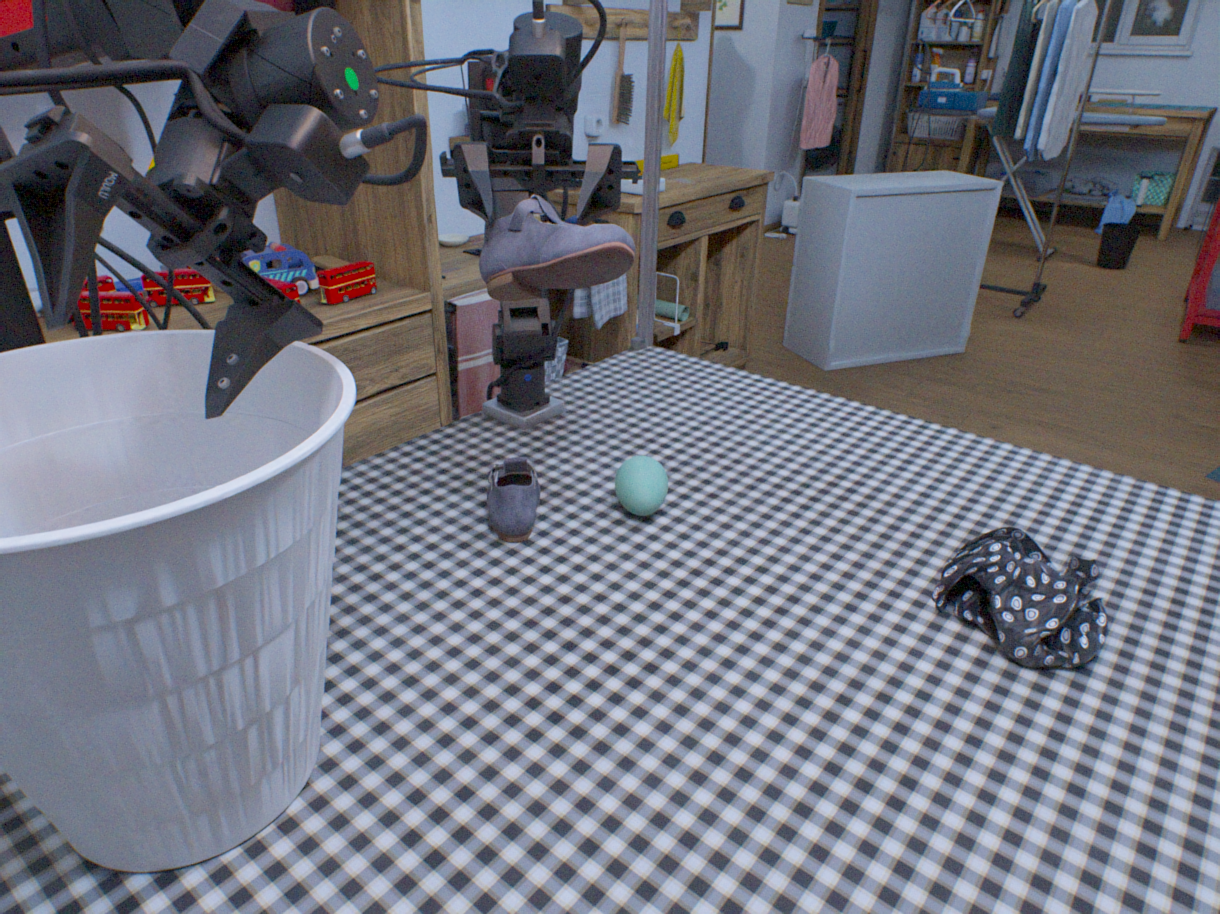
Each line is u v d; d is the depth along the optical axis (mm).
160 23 434
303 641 492
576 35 713
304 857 520
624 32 2703
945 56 7066
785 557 828
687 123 3231
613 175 704
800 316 3683
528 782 574
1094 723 630
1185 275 5114
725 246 3301
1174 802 565
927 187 3334
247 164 436
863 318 3534
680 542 851
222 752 470
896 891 504
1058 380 3492
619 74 2758
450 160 717
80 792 450
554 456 1022
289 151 402
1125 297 4653
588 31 2620
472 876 510
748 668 681
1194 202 6266
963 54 6976
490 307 2029
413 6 1494
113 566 364
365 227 1787
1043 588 694
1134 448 2911
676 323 2914
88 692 400
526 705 641
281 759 518
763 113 5682
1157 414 3181
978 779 581
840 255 3346
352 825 542
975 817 553
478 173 682
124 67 413
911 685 665
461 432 1082
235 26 432
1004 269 5199
